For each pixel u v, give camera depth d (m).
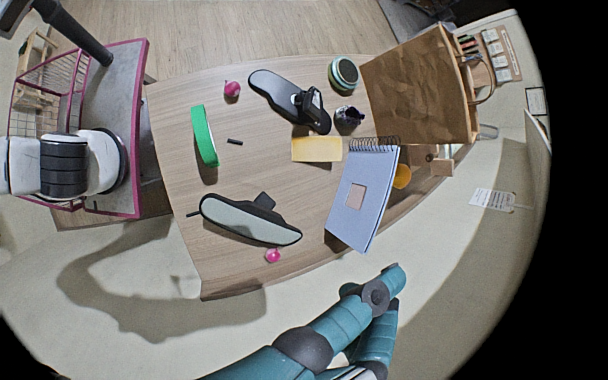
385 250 0.361
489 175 0.305
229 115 0.428
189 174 0.416
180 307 0.337
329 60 0.470
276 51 1.365
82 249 0.673
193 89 0.412
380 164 0.351
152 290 0.403
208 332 0.256
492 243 0.113
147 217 1.164
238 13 1.306
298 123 0.446
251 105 0.436
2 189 0.082
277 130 0.447
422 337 0.089
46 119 1.008
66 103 0.649
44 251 0.559
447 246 0.236
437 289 0.159
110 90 0.406
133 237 0.840
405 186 0.536
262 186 0.444
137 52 0.416
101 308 0.279
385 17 1.605
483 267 0.096
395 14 1.657
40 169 0.172
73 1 0.945
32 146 0.152
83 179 0.253
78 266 0.489
